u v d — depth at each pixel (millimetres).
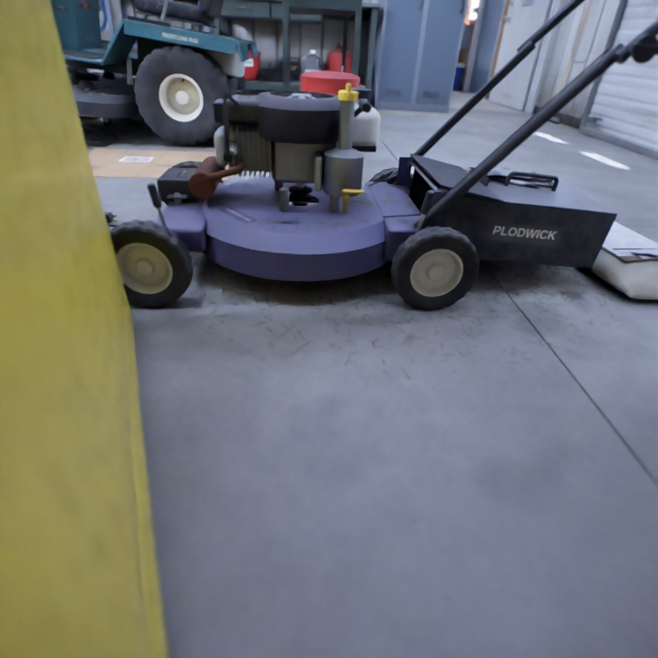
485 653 427
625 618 458
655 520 563
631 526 555
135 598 333
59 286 327
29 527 178
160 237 840
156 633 376
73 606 203
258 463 614
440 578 491
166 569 483
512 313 1004
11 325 211
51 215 349
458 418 710
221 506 554
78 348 346
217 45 1996
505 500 583
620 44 758
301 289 1045
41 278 283
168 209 1023
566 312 1022
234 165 973
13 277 229
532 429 697
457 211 983
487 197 958
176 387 736
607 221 1021
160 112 2167
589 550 525
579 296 1095
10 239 236
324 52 4152
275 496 571
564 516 565
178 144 2285
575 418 722
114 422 429
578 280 1174
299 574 487
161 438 642
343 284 1078
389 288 1073
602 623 454
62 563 204
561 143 3112
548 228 1023
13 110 292
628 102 3164
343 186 935
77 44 2189
